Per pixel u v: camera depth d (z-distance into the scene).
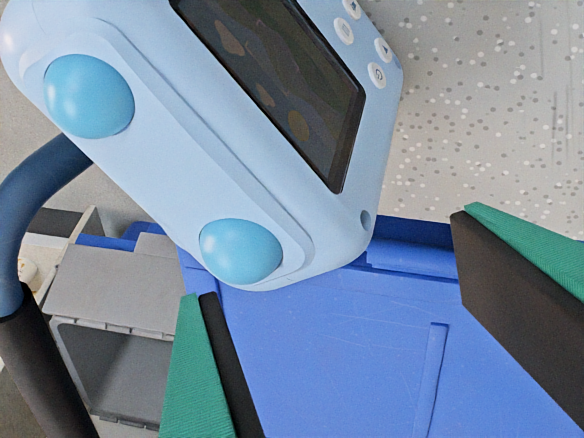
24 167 0.336
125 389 1.747
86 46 0.127
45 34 0.130
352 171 0.161
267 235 0.150
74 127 0.131
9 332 0.354
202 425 0.054
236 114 0.138
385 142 0.179
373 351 0.342
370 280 0.302
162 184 0.146
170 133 0.137
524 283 0.066
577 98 0.209
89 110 0.128
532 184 0.235
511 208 0.244
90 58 0.128
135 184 0.148
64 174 0.346
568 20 0.193
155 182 0.146
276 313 0.337
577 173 0.228
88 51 0.127
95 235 1.573
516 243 0.070
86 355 1.639
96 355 1.685
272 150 0.144
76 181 1.674
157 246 1.513
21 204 0.332
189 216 0.151
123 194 1.670
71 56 0.128
